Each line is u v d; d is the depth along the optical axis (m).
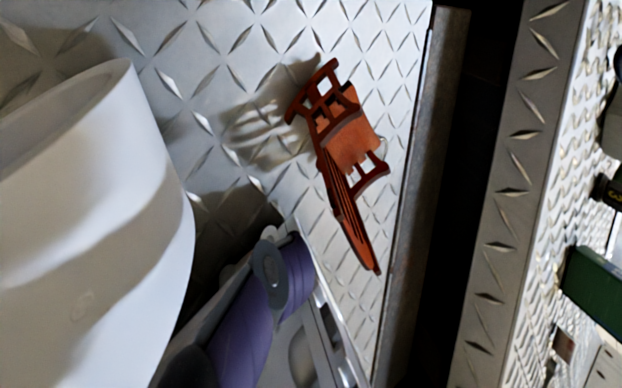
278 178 0.201
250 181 0.188
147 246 0.087
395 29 0.246
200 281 0.179
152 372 0.083
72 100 0.118
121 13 0.134
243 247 0.194
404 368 0.359
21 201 0.059
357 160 0.187
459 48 0.308
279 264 0.087
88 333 0.069
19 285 0.059
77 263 0.067
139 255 0.083
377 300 0.301
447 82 0.305
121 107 0.087
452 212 0.357
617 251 0.693
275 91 0.188
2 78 0.115
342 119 0.151
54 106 0.113
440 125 0.311
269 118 0.189
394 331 0.328
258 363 0.064
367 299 0.290
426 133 0.298
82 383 0.068
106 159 0.077
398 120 0.270
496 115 0.314
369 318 0.298
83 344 0.068
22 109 0.105
